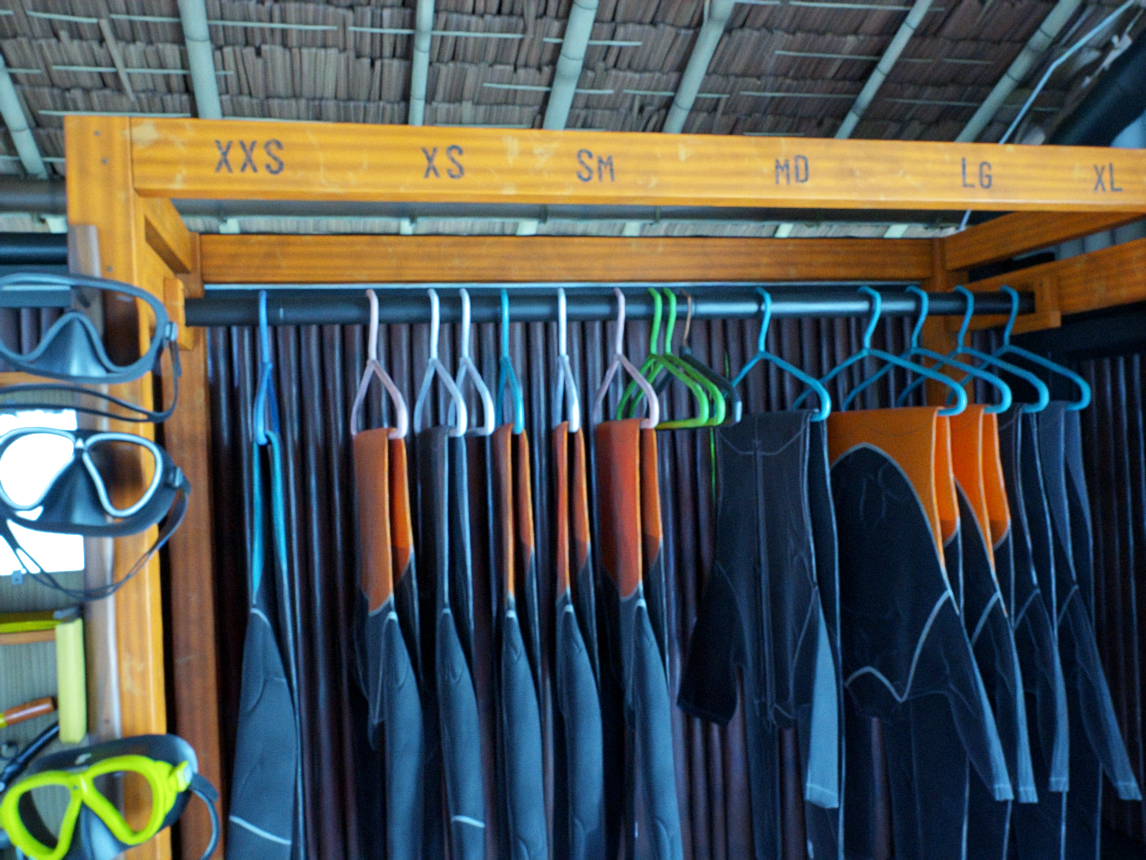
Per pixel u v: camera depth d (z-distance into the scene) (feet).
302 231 7.179
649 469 4.975
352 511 6.460
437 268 6.187
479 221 7.355
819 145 4.469
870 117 6.997
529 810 4.513
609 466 5.573
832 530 5.005
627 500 5.099
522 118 6.488
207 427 5.842
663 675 4.802
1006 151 4.698
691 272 6.582
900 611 5.513
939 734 5.409
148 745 3.600
